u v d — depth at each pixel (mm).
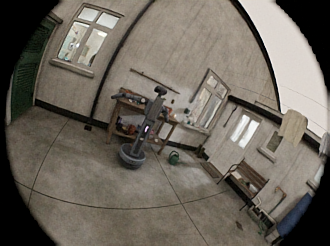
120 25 1531
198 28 2076
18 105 775
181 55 2278
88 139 1747
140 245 696
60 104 1681
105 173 1364
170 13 1713
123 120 2442
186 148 3649
